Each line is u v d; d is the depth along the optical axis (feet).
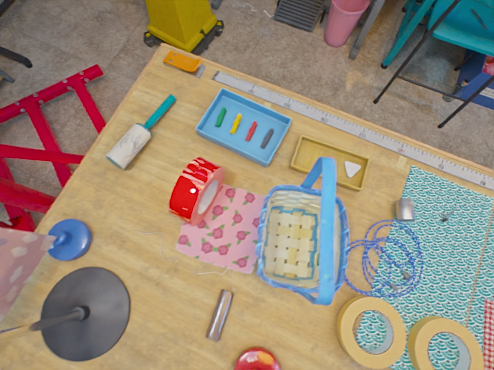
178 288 1.745
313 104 2.133
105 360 1.625
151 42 5.344
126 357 1.631
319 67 5.399
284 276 1.726
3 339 1.092
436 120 5.094
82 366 1.615
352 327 1.615
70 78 4.765
